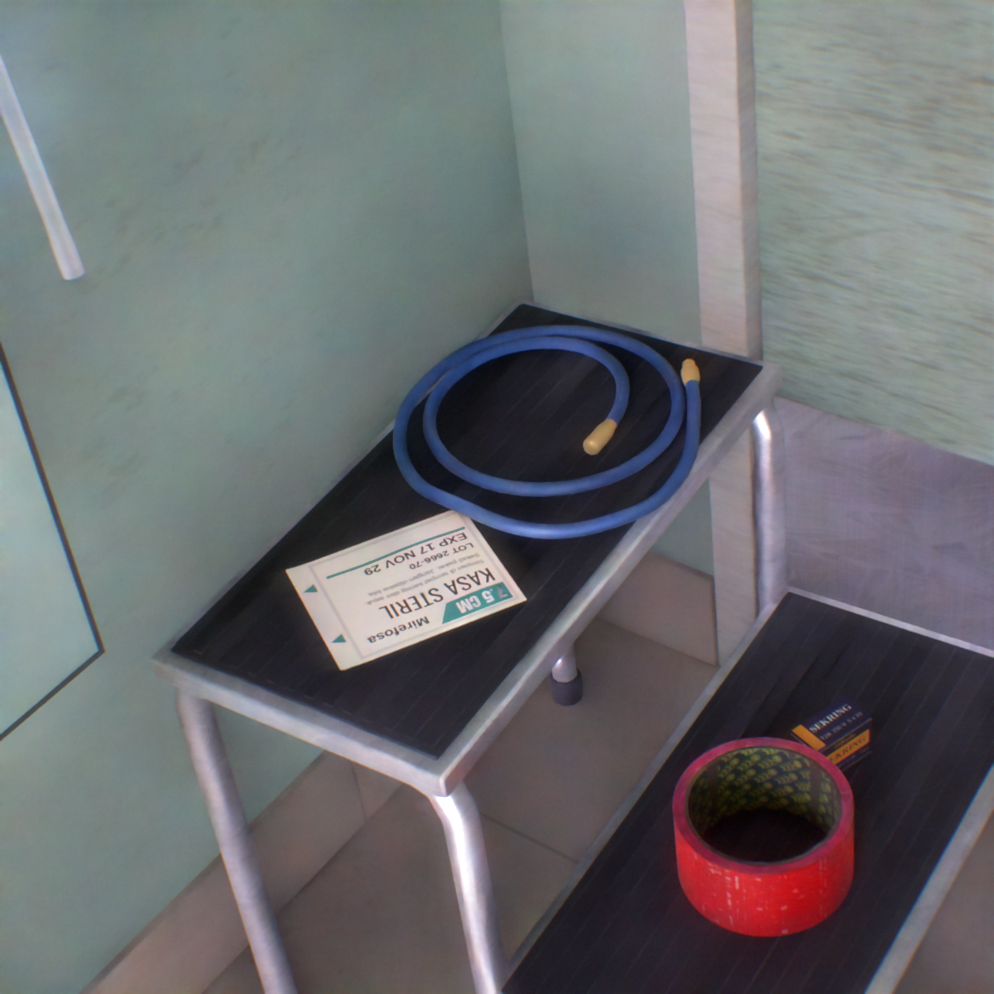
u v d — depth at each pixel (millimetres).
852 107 1227
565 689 1600
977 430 1319
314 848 1487
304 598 1133
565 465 1219
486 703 1068
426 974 1415
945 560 1409
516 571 1147
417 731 1051
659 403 1261
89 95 1068
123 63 1081
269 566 1177
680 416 1233
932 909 1172
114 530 1196
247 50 1159
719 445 1228
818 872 1136
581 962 1162
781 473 1322
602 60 1321
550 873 1475
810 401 1402
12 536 844
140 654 1254
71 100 1058
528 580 1139
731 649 1606
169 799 1328
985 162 1189
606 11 1293
